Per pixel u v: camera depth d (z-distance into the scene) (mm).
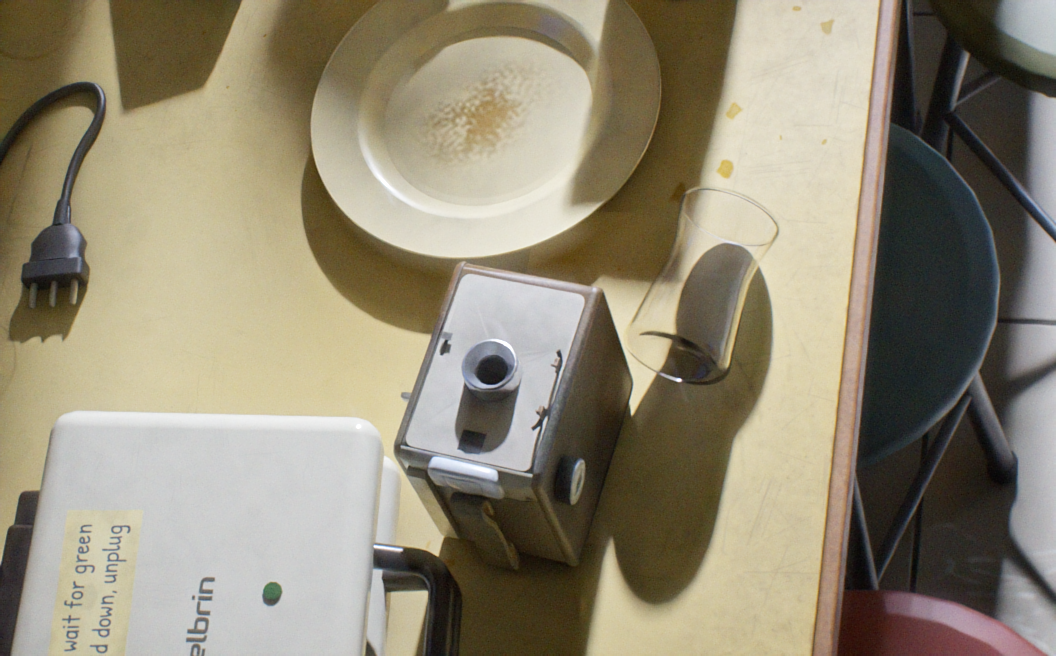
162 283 1254
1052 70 1504
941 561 1829
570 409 1034
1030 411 1875
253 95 1305
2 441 1227
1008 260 1951
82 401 1227
